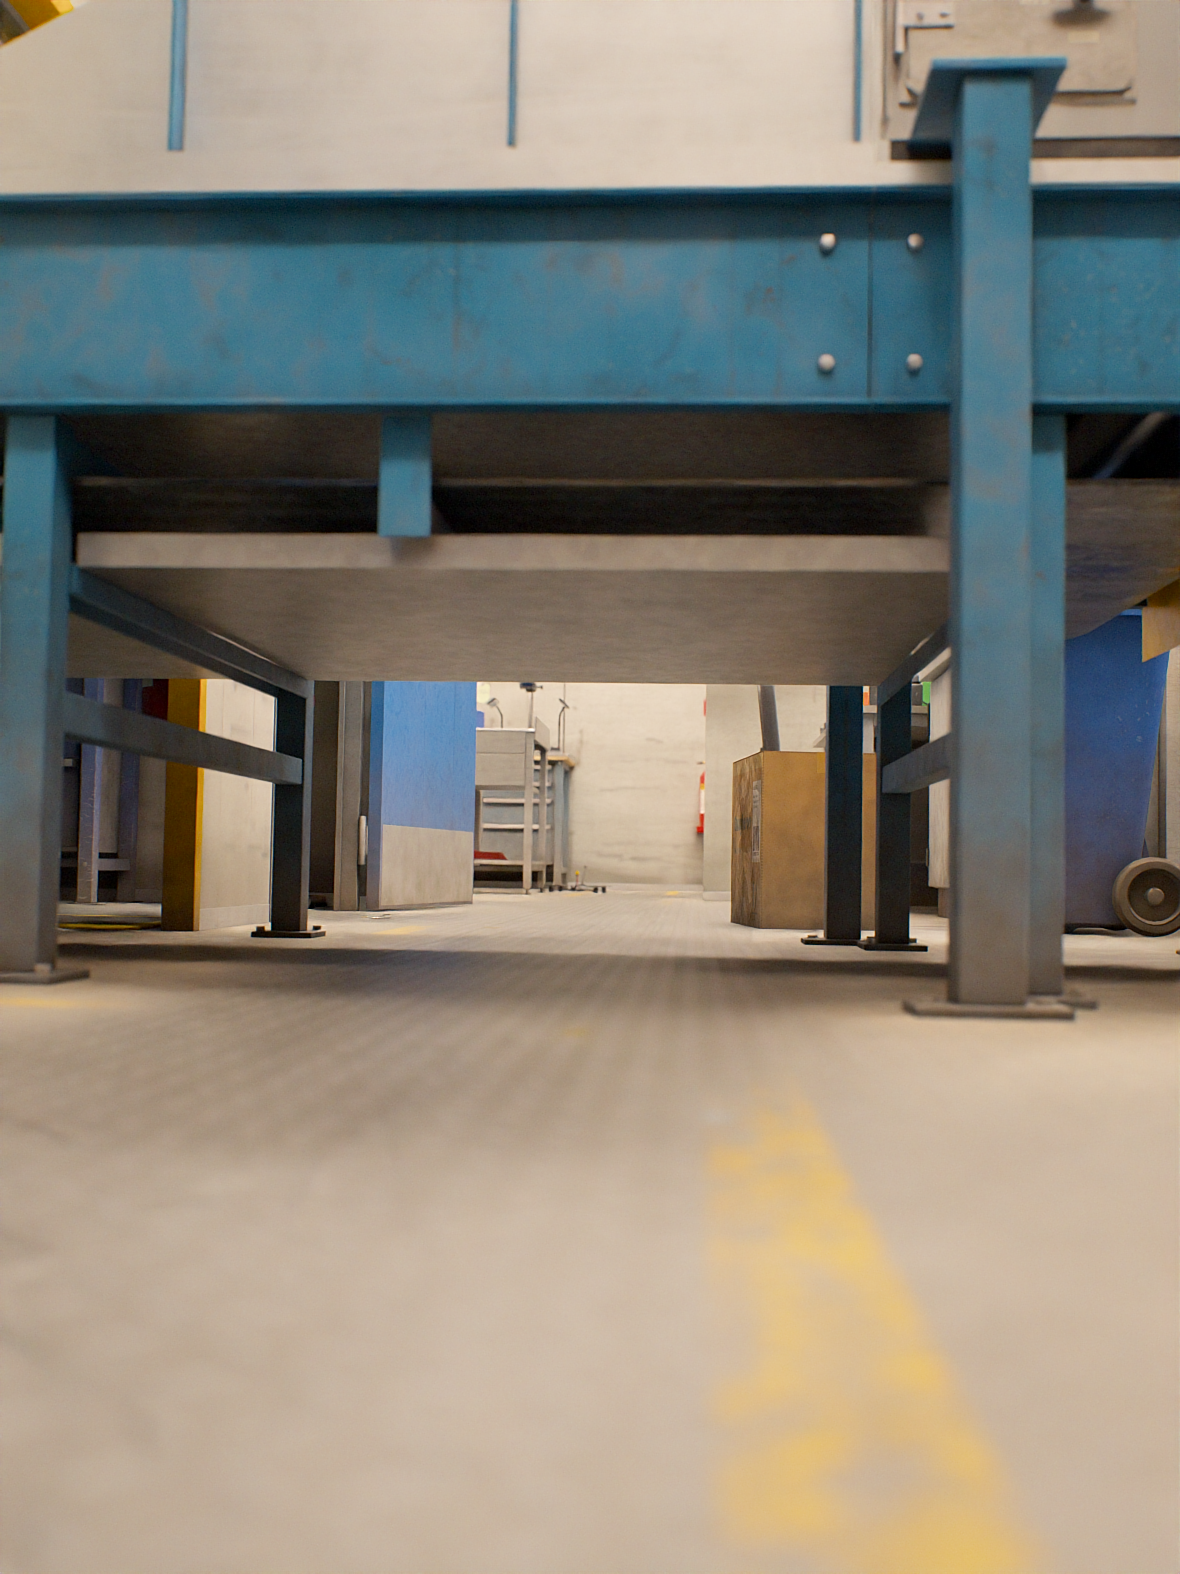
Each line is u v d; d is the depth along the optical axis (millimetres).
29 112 1875
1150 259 1771
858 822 3135
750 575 1890
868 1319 506
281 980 1922
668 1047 1272
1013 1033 1437
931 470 2842
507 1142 820
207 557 1897
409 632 2403
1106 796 3944
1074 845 3955
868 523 2020
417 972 2110
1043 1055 1264
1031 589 1762
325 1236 606
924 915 5540
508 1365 453
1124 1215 670
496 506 1963
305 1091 990
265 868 3769
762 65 1820
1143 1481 375
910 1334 491
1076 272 1776
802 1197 695
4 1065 1088
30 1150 773
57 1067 1083
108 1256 569
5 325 1854
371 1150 790
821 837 3963
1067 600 2555
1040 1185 731
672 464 2833
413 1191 692
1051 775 1751
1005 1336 490
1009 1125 906
